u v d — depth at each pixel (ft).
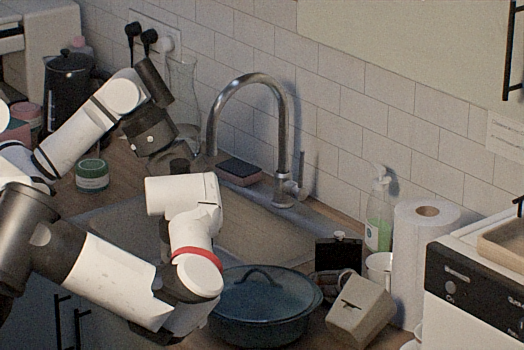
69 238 6.852
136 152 8.660
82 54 11.435
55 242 6.816
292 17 10.375
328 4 8.267
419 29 7.725
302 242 10.283
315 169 10.641
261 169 10.938
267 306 8.665
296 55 10.456
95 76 11.249
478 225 7.150
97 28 12.575
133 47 12.190
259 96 10.951
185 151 8.608
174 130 8.605
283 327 8.640
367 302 8.688
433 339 7.150
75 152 8.622
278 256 10.539
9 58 12.263
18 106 11.846
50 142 8.620
